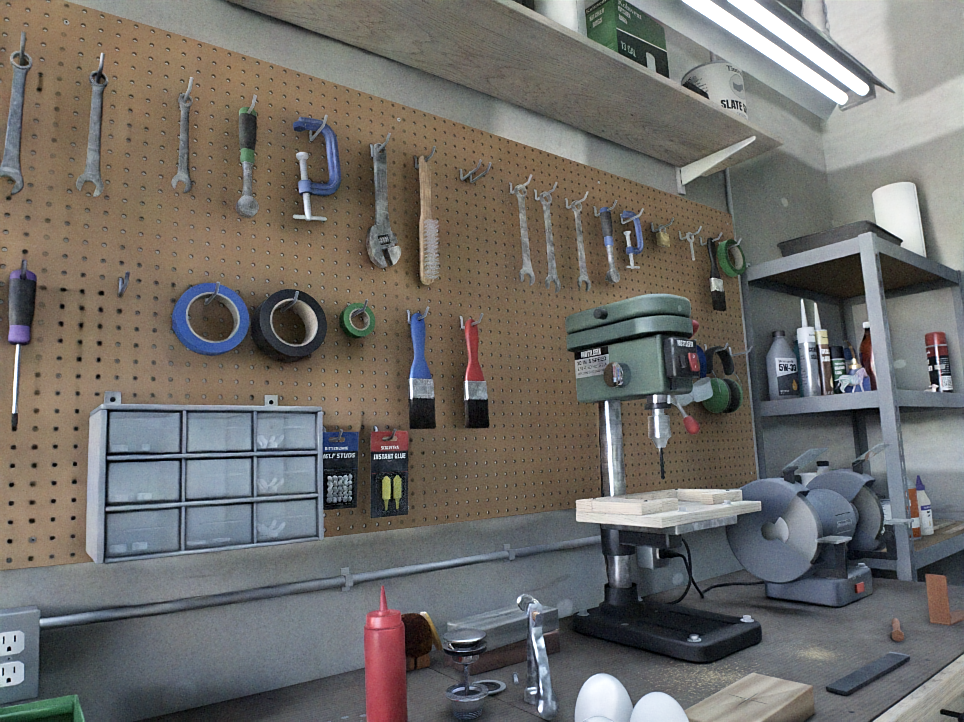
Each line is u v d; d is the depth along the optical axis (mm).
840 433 2361
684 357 1234
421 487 1234
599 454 1538
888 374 1679
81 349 922
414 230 1304
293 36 1224
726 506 1203
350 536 1161
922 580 2245
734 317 1977
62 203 930
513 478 1371
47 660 864
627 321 1274
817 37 1537
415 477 1229
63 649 877
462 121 1453
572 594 1461
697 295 1872
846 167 2537
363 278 1219
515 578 1370
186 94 1014
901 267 2056
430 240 1248
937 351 2130
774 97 2412
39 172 917
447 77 1411
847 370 2300
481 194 1424
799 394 2013
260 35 1183
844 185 2541
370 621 817
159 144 1025
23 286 845
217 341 991
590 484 1506
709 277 1923
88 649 896
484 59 1350
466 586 1294
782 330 2031
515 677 1039
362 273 1219
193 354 1016
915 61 2338
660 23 2004
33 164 913
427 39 1275
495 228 1436
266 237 1115
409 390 1199
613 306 1306
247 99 1126
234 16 1156
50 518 871
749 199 2183
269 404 1077
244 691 1015
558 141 1637
